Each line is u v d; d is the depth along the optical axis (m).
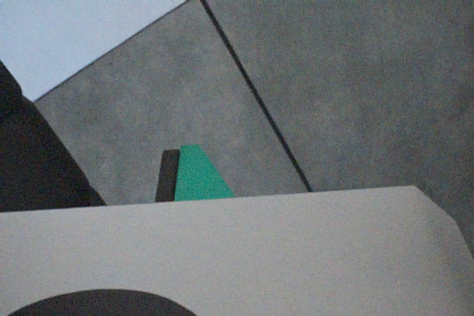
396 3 1.305
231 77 1.209
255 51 1.222
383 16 1.297
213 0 1.198
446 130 1.341
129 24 0.238
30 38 0.228
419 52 1.321
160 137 1.173
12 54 0.227
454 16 1.344
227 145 1.208
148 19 0.240
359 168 1.285
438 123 1.335
